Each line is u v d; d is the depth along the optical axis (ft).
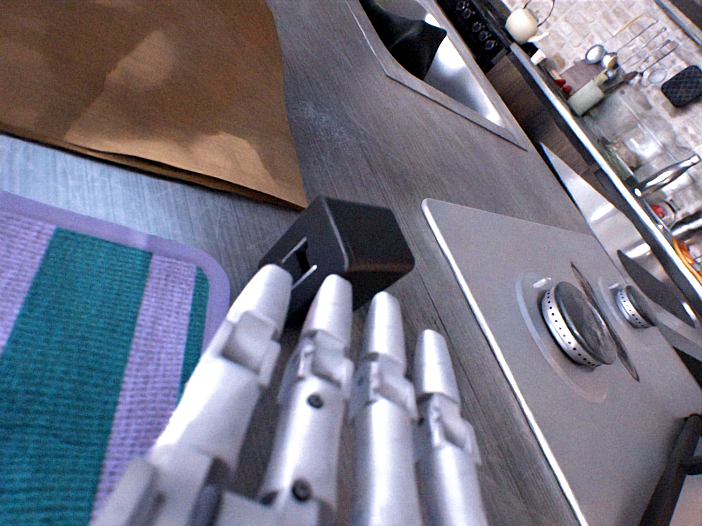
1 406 0.312
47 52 0.496
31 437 0.313
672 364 1.677
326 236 0.448
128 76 0.557
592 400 0.985
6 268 0.362
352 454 0.504
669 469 0.977
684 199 6.691
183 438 0.199
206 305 0.469
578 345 0.979
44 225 0.402
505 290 1.012
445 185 1.187
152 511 0.169
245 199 0.625
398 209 0.923
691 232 6.187
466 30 7.548
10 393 0.319
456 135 1.532
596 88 6.853
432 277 0.858
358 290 0.504
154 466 0.183
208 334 0.451
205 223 0.551
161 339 0.415
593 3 7.743
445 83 2.501
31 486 0.299
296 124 0.839
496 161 1.701
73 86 0.505
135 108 0.559
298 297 0.487
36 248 0.387
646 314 1.514
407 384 0.346
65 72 0.503
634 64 7.245
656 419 1.206
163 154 0.548
